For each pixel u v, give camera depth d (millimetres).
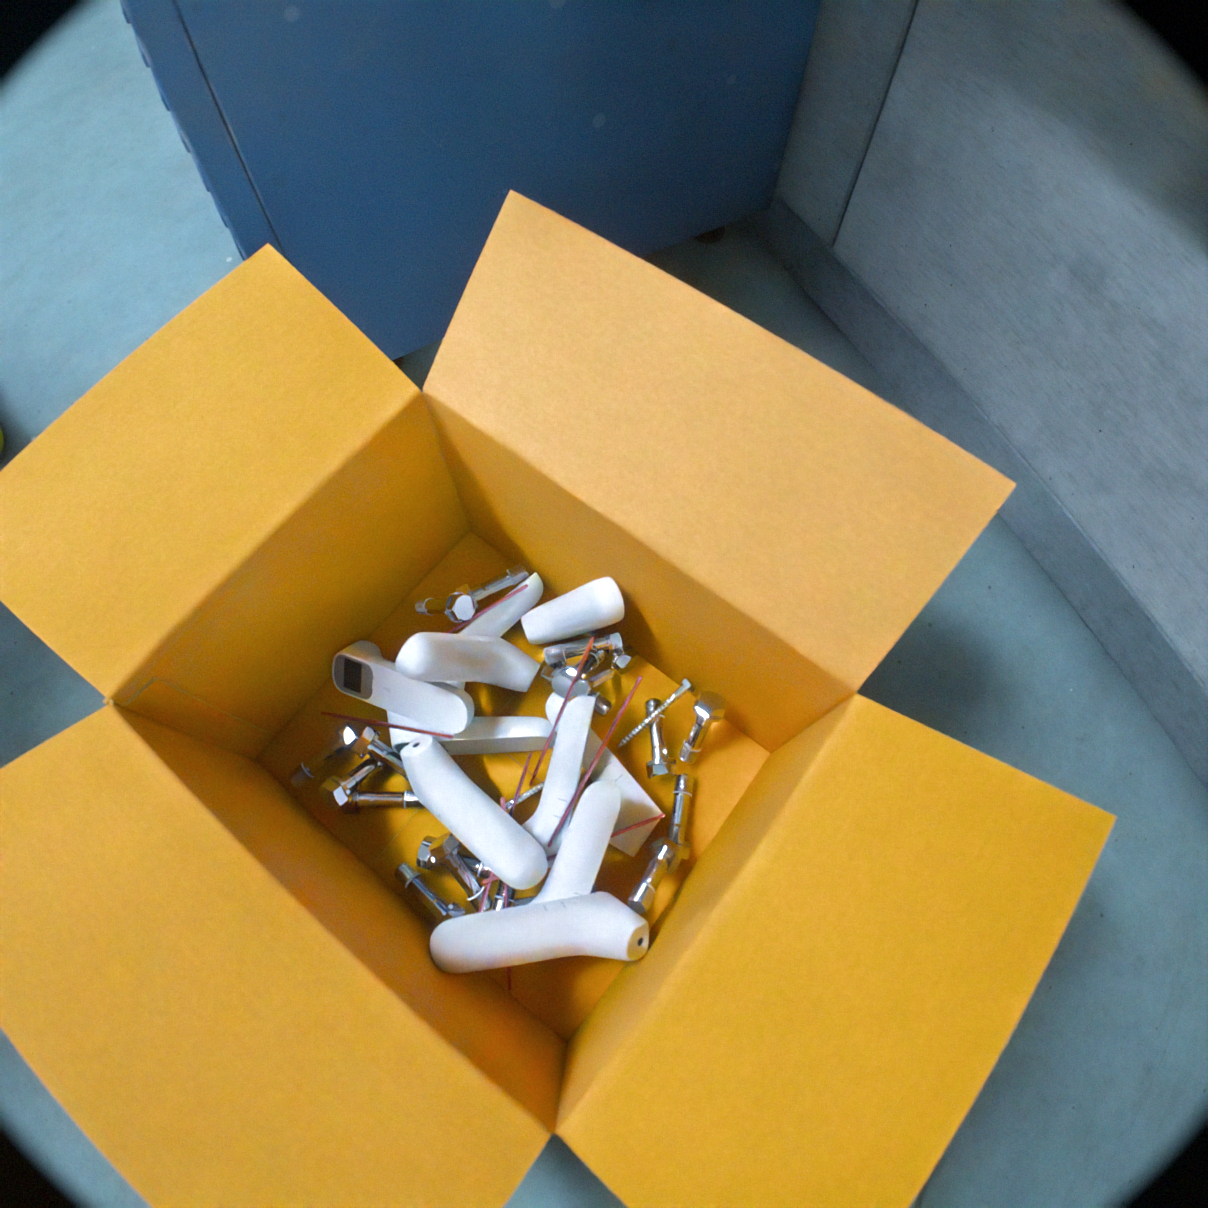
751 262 817
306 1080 298
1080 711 616
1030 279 536
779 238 794
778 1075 301
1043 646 640
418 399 481
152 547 408
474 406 463
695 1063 316
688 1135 298
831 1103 287
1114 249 459
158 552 409
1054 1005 522
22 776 344
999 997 289
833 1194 266
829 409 377
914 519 370
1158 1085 492
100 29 1082
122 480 404
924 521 368
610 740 596
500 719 572
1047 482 621
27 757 351
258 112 428
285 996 320
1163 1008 517
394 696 555
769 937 340
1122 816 580
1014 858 321
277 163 466
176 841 352
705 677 555
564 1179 477
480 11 444
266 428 438
